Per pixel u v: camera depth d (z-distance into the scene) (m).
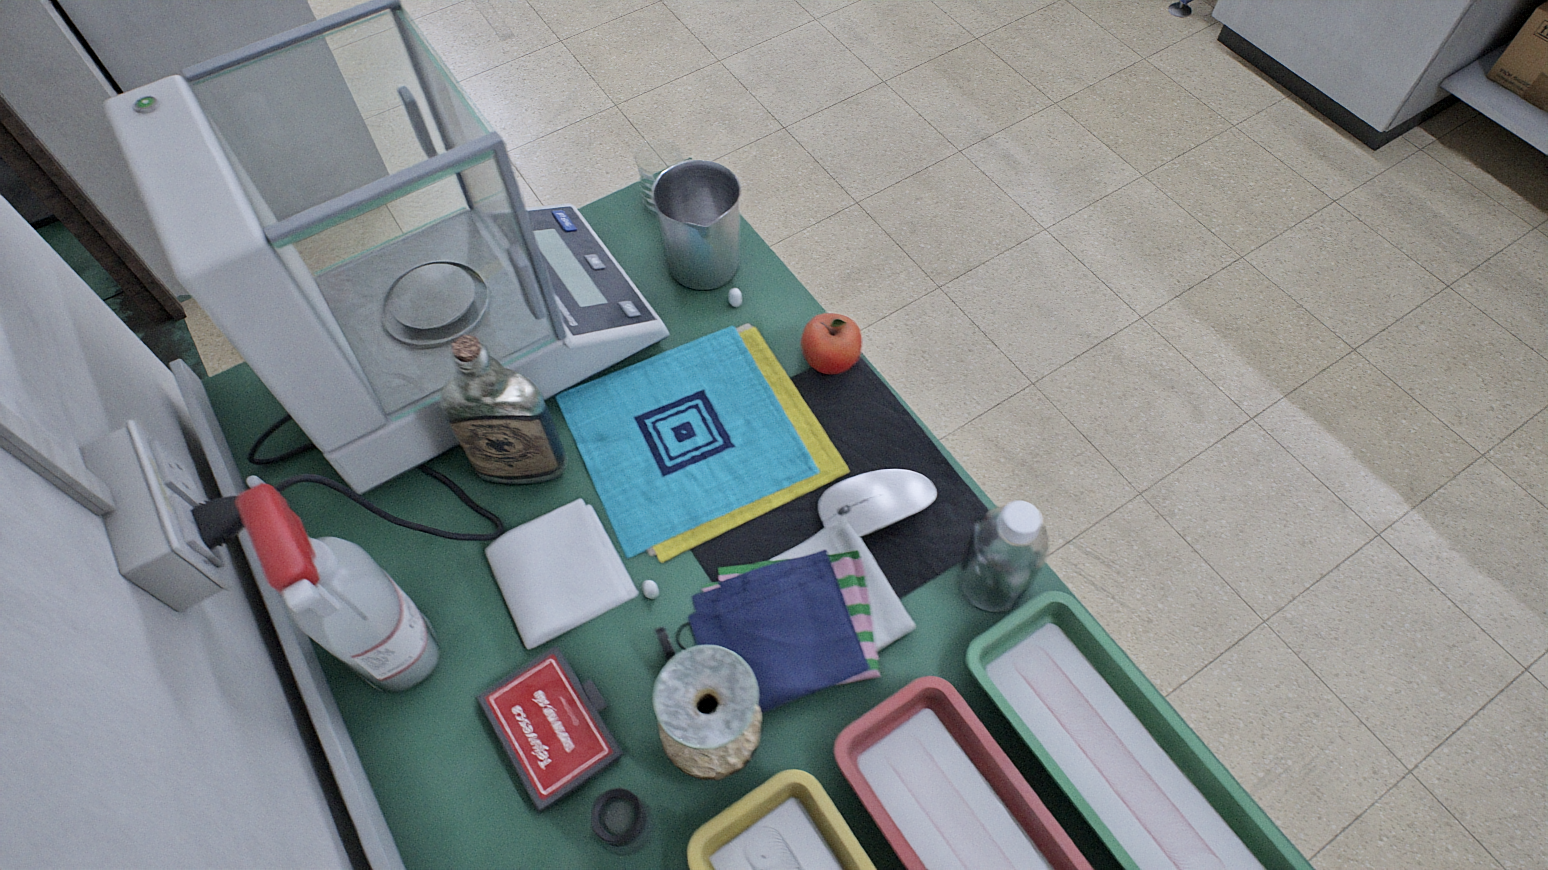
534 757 0.769
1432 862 1.447
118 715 0.516
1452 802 1.491
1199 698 1.580
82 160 1.720
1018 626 0.813
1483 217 2.126
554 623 0.826
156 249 1.921
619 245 1.070
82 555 0.580
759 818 0.751
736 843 0.739
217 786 0.584
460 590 0.859
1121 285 2.036
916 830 0.745
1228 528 1.739
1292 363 1.927
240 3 1.752
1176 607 1.662
